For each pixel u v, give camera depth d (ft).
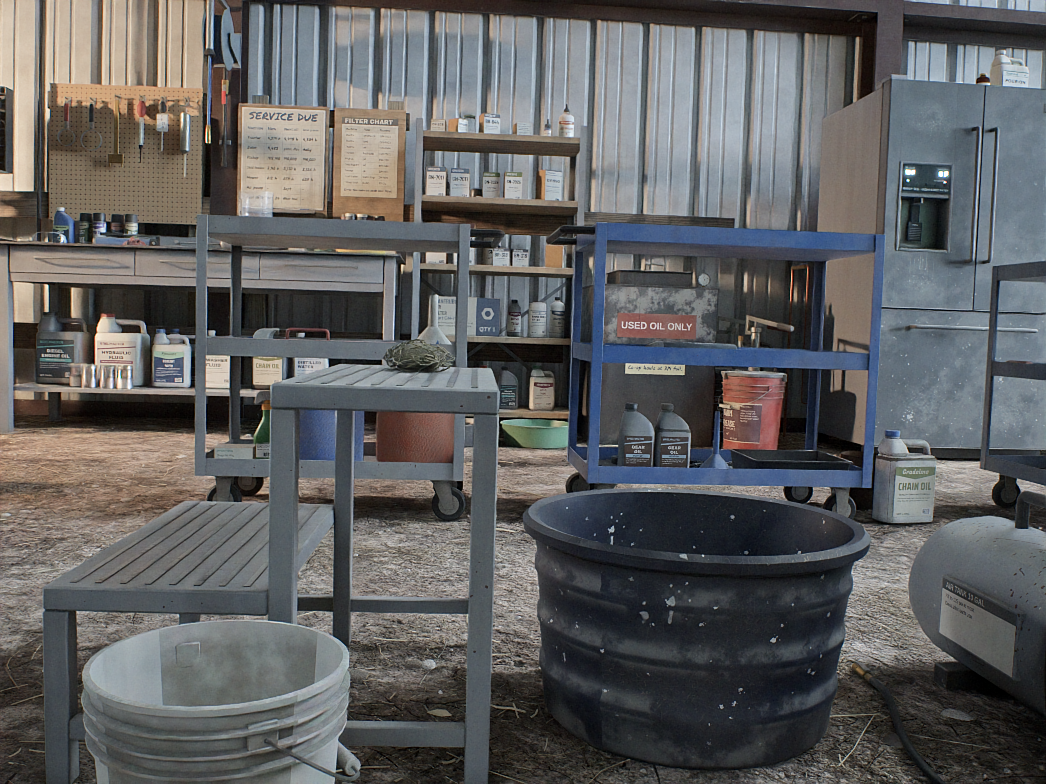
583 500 5.233
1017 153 14.362
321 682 2.881
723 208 17.981
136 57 16.964
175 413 17.467
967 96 14.237
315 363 15.736
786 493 10.529
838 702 4.875
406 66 17.356
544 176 16.034
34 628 5.612
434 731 3.775
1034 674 4.173
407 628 5.876
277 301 17.478
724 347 10.155
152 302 17.409
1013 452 14.938
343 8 17.177
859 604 6.688
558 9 17.455
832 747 4.333
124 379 14.880
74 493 9.846
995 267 10.667
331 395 3.661
